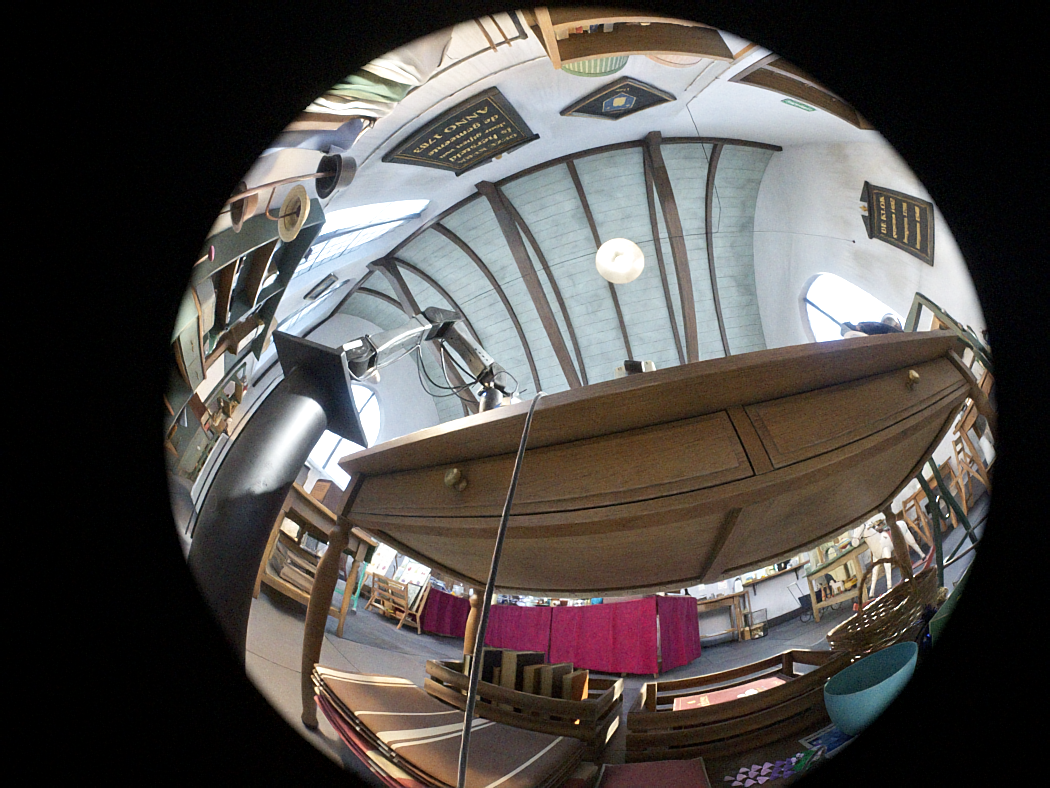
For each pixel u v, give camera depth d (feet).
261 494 0.454
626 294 19.057
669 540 1.227
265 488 0.485
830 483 0.900
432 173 4.632
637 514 0.839
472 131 3.133
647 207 12.795
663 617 5.355
